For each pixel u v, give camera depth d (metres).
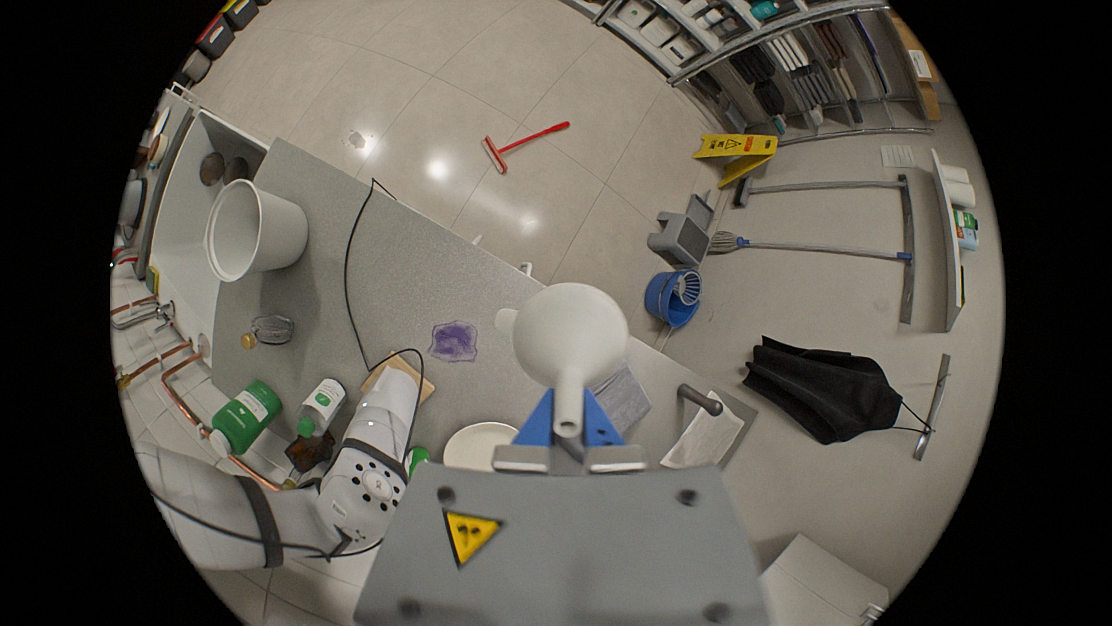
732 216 1.679
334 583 0.176
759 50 0.873
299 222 0.320
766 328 1.162
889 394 0.423
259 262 0.233
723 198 1.810
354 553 0.150
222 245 0.194
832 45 0.414
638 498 0.071
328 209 0.366
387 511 0.179
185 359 0.208
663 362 0.690
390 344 0.452
